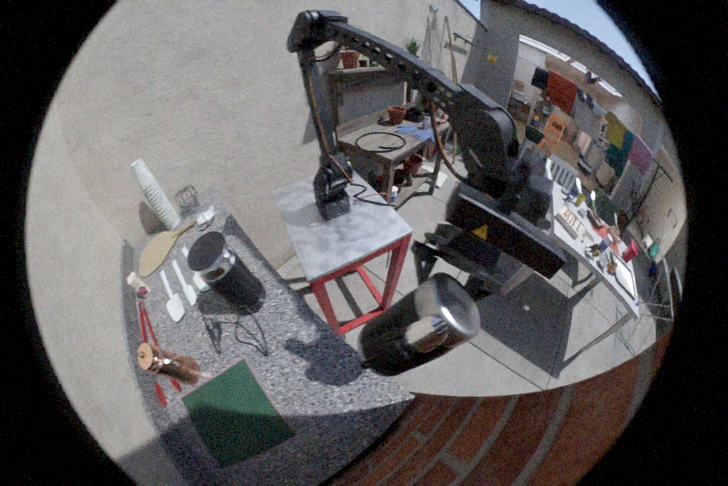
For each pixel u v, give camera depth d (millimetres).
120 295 343
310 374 357
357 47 238
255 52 612
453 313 182
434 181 1956
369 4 764
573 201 992
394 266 755
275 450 233
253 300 427
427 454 128
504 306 1248
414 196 2072
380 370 235
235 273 355
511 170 172
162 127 498
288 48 324
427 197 2061
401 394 325
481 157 189
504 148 161
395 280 845
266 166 1039
